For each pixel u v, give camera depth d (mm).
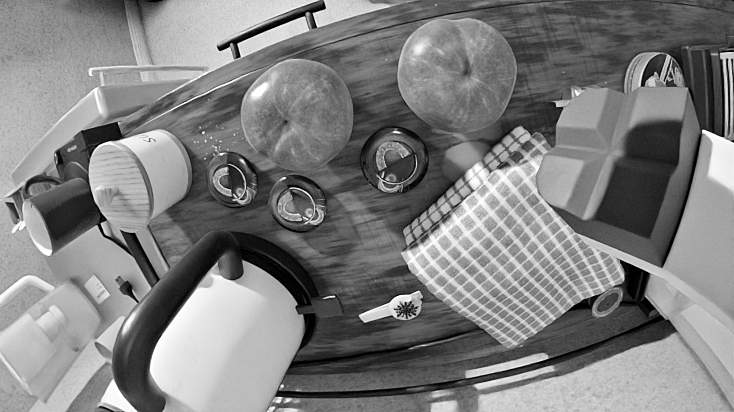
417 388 317
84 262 413
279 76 179
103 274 413
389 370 367
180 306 157
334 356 366
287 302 278
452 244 211
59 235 254
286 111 181
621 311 295
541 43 204
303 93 177
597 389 252
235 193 280
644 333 279
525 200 190
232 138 269
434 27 160
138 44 992
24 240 488
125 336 119
